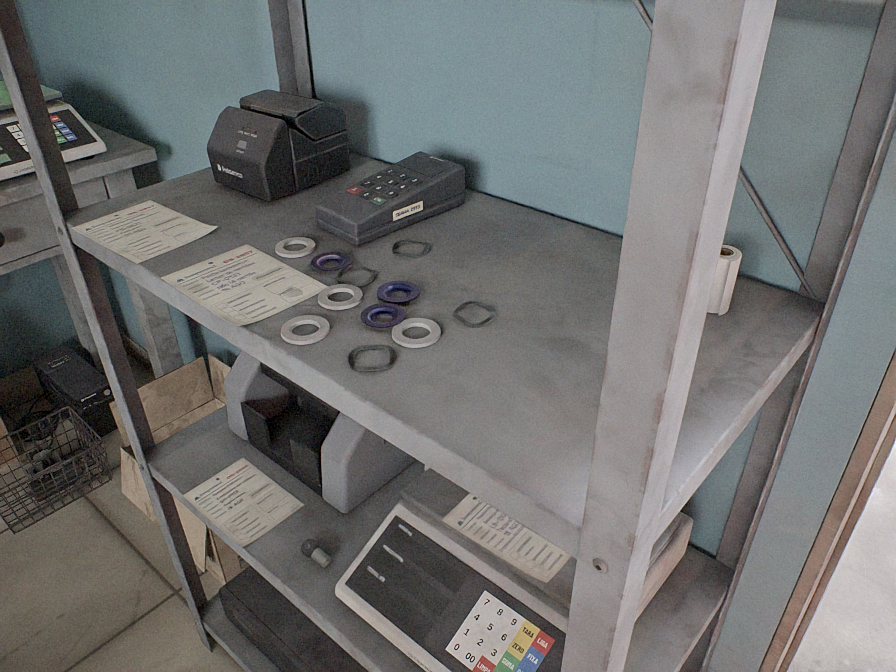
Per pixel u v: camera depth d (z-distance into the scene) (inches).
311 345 24.40
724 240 28.63
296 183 35.35
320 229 32.24
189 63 49.45
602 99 29.54
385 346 24.01
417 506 33.98
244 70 45.47
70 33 59.89
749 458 31.84
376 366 23.07
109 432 73.55
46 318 78.66
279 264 29.38
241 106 36.20
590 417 21.07
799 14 23.35
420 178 32.49
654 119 11.44
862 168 23.69
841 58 23.09
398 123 38.21
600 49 28.63
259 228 32.41
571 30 29.11
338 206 31.27
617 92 28.95
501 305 26.50
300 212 33.86
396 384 22.52
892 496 65.35
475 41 32.54
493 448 20.00
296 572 35.44
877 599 56.15
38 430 74.38
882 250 24.79
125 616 55.62
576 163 31.76
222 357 67.83
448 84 34.72
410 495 34.20
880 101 22.50
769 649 36.75
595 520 16.73
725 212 12.50
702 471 19.78
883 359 26.40
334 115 35.79
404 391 22.21
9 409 77.34
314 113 34.71
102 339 36.94
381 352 24.01
